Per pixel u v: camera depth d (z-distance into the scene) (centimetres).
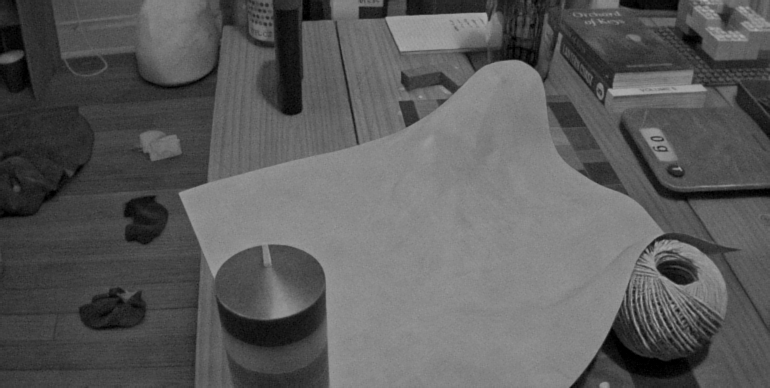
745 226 70.2
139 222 184.9
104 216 187.5
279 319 39.7
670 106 87.1
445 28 100.8
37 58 229.0
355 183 71.8
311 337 41.9
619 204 69.5
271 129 81.2
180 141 215.2
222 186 72.8
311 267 42.5
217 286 41.3
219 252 65.4
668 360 56.5
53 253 175.6
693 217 71.1
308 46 96.9
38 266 171.7
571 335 54.3
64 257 174.7
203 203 70.7
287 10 76.2
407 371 54.4
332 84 89.1
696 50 98.7
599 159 78.1
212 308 60.2
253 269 41.4
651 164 75.0
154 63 230.2
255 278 40.9
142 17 230.4
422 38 98.1
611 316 52.9
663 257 56.2
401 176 68.3
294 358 41.8
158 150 206.9
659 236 58.1
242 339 40.9
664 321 52.7
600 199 70.5
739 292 62.8
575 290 61.3
